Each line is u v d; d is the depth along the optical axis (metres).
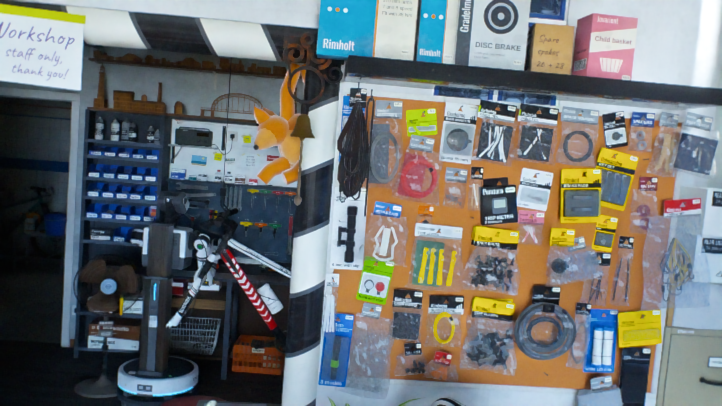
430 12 1.917
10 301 6.938
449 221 2.167
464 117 2.136
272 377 5.305
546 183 2.177
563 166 2.178
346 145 2.005
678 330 2.286
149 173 5.471
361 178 1.907
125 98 5.375
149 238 4.360
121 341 5.411
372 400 2.213
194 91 5.552
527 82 1.898
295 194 5.628
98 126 5.349
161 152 5.301
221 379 5.169
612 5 2.158
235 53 2.080
